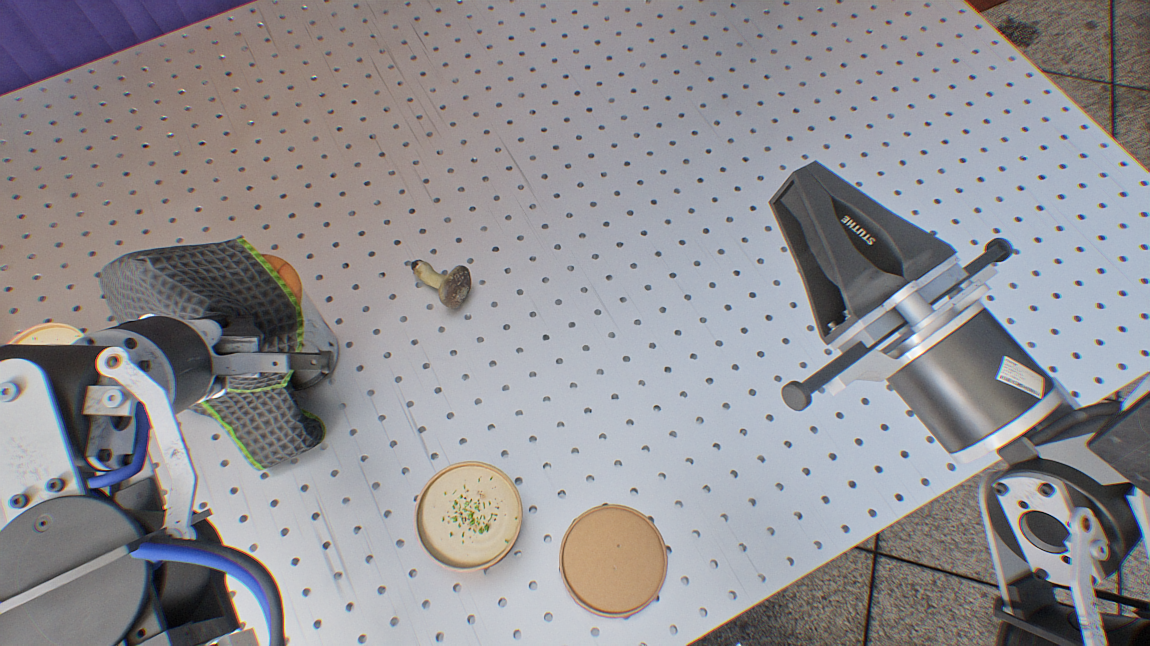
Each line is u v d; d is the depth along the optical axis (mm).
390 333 668
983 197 711
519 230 710
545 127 761
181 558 286
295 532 596
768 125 754
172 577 317
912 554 1333
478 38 815
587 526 580
